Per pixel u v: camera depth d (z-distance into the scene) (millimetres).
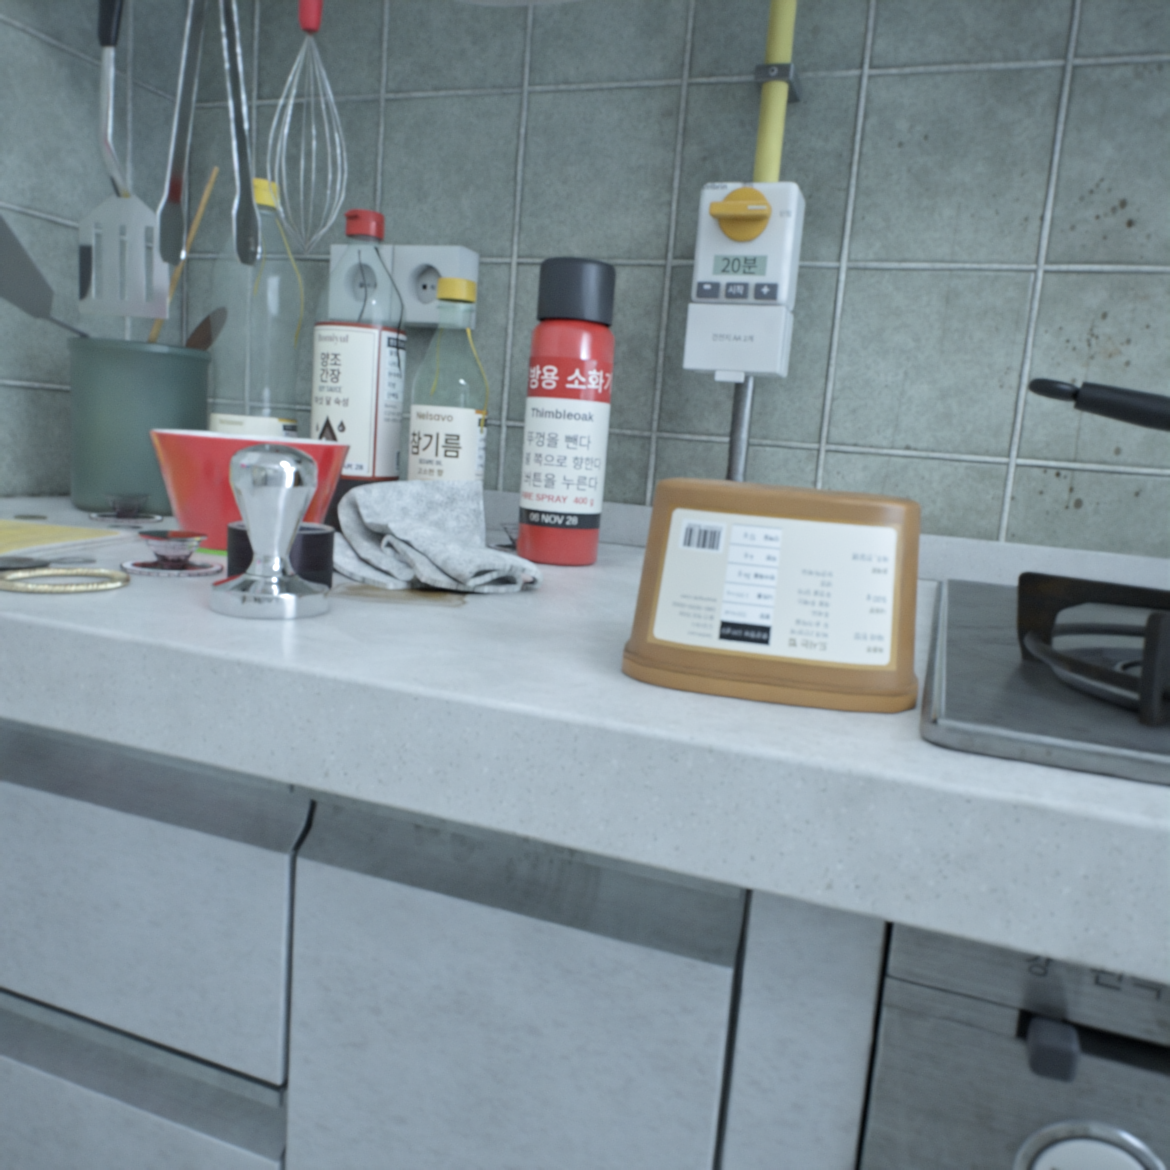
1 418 925
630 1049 382
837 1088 354
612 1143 389
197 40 741
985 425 844
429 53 983
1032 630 474
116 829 463
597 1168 393
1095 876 298
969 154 824
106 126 754
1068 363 817
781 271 780
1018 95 807
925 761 331
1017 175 814
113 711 429
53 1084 499
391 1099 425
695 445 934
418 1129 422
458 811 373
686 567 398
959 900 312
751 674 393
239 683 403
